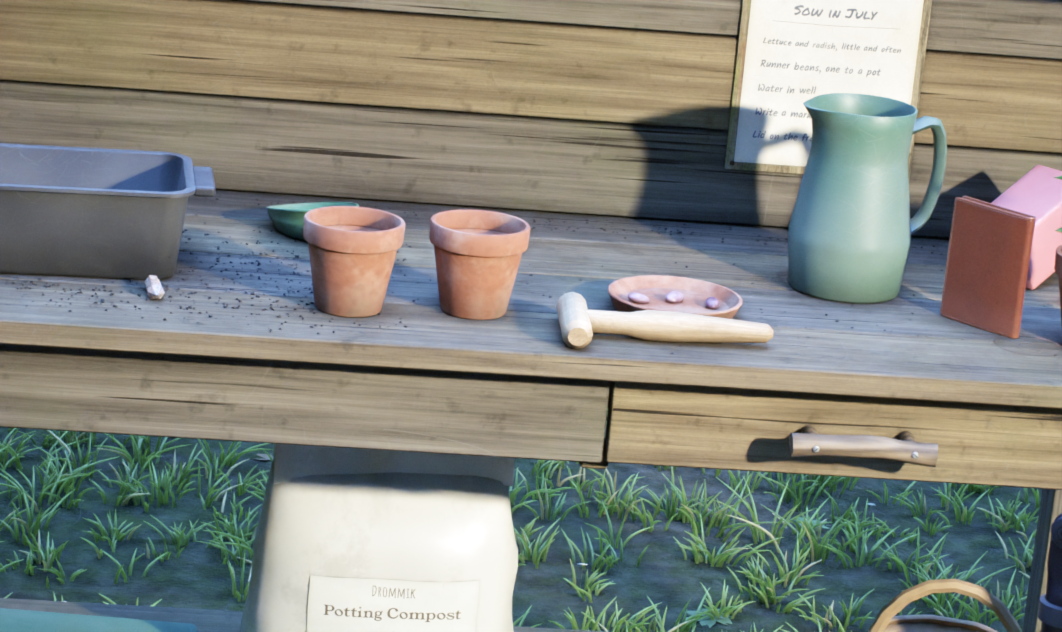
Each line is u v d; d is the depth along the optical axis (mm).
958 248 3388
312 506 3498
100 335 3125
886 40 3659
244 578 4822
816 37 3652
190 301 3230
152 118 3635
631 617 4749
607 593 4895
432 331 3200
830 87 3671
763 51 3653
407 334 3183
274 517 3507
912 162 3708
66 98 3621
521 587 4888
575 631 3855
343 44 3623
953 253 3394
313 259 3216
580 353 3171
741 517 5282
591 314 3218
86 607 3794
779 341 3272
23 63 3606
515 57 3641
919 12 3651
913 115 3406
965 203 3372
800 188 3456
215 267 3358
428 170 3674
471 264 3223
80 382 3185
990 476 3276
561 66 3647
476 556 3519
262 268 3370
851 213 3404
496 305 3252
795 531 5129
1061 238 3561
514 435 3231
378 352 3149
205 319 3173
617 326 3218
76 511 5041
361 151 3662
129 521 5019
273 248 3450
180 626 3689
